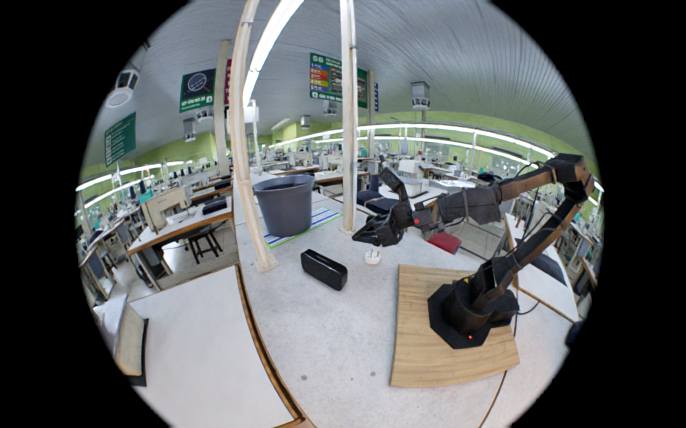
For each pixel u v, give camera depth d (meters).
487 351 0.157
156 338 0.131
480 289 0.208
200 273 0.963
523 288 0.266
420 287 0.380
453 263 0.471
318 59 3.300
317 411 0.131
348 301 0.376
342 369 0.216
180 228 0.724
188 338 0.194
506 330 0.174
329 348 0.259
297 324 0.310
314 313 0.342
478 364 0.142
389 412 0.121
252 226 0.400
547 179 0.080
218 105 2.284
